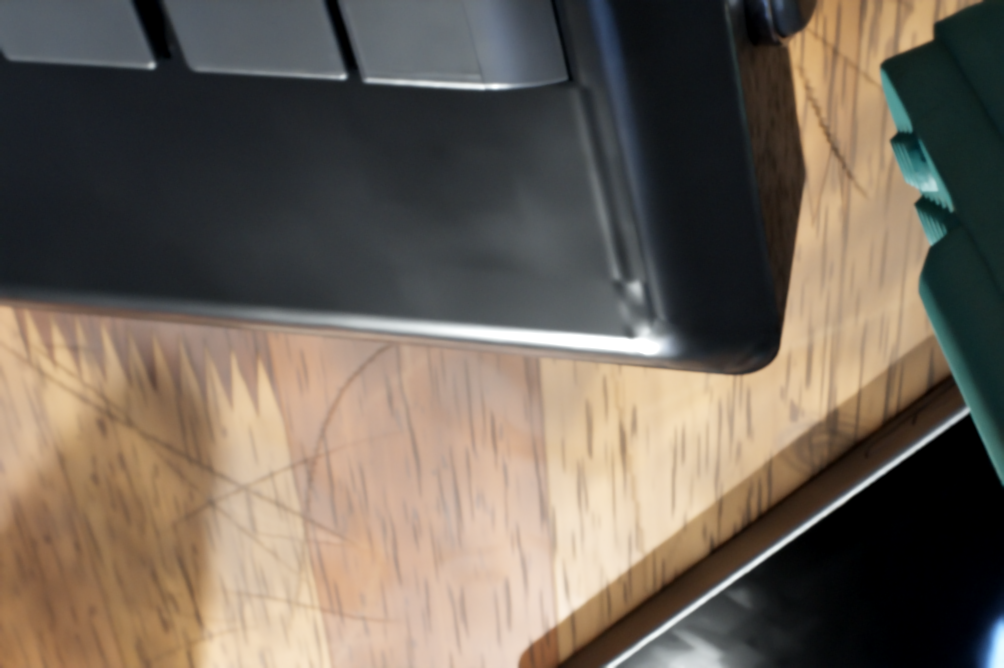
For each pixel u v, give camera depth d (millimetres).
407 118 187
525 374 310
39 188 206
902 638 314
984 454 282
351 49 182
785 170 204
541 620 352
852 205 271
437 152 189
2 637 402
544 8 174
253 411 333
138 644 391
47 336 333
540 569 342
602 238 191
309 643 375
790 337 290
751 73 187
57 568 380
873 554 302
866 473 291
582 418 313
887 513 295
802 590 312
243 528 356
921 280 95
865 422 298
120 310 218
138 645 391
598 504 327
